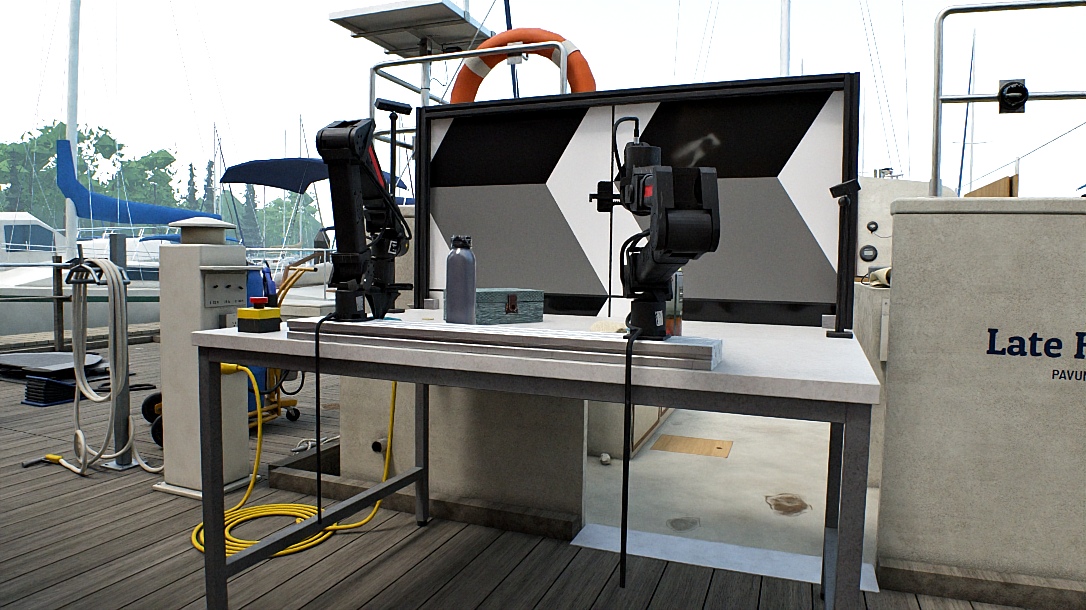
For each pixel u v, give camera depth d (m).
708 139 1.982
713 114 1.972
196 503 2.539
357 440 2.706
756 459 3.272
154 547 2.132
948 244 1.926
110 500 2.531
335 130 1.338
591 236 2.135
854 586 1.004
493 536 2.310
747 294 1.959
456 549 2.198
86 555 2.047
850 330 1.795
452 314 1.468
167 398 2.650
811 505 2.637
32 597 1.768
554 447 2.401
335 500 2.623
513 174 2.230
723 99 1.959
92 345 6.659
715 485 2.879
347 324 1.350
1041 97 1.866
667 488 2.836
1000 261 1.879
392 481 2.211
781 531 2.375
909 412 1.985
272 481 2.742
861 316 3.304
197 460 2.606
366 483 2.626
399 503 2.522
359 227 1.397
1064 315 1.826
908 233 1.964
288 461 2.884
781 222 1.914
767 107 1.913
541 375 1.178
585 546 2.232
